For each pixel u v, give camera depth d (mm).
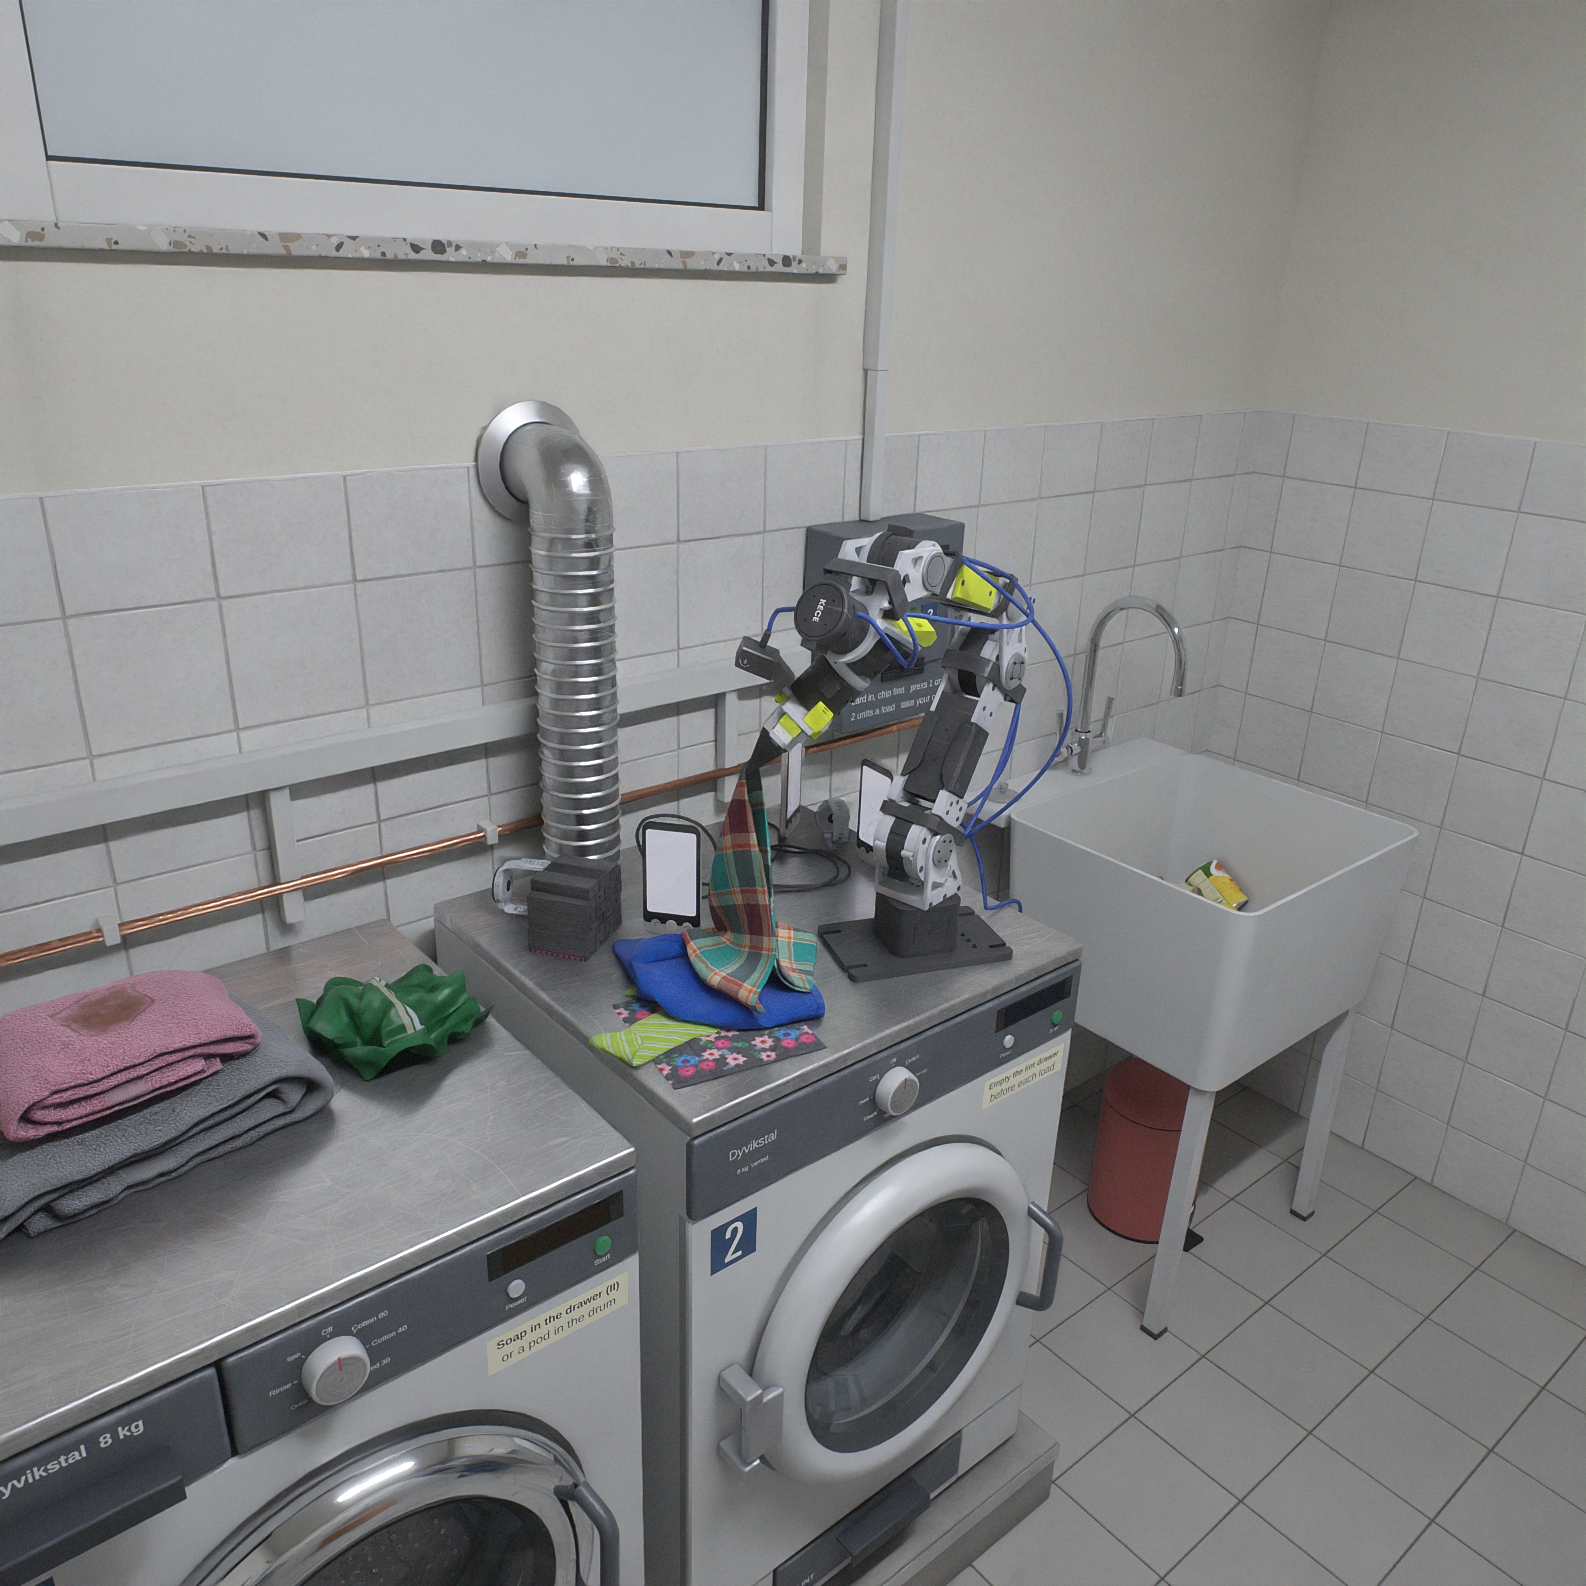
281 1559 1025
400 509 1503
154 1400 948
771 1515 1546
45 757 1341
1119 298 2212
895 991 1469
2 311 1203
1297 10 2276
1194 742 2825
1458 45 2183
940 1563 1792
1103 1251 2470
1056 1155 2736
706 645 1862
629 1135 1342
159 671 1387
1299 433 2543
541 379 1573
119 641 1352
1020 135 1949
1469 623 2373
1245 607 2719
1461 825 2467
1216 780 2538
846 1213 1422
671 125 1649
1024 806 2286
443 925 1622
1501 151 2168
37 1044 1102
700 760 1922
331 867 1590
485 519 1576
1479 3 2145
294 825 1541
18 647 1293
